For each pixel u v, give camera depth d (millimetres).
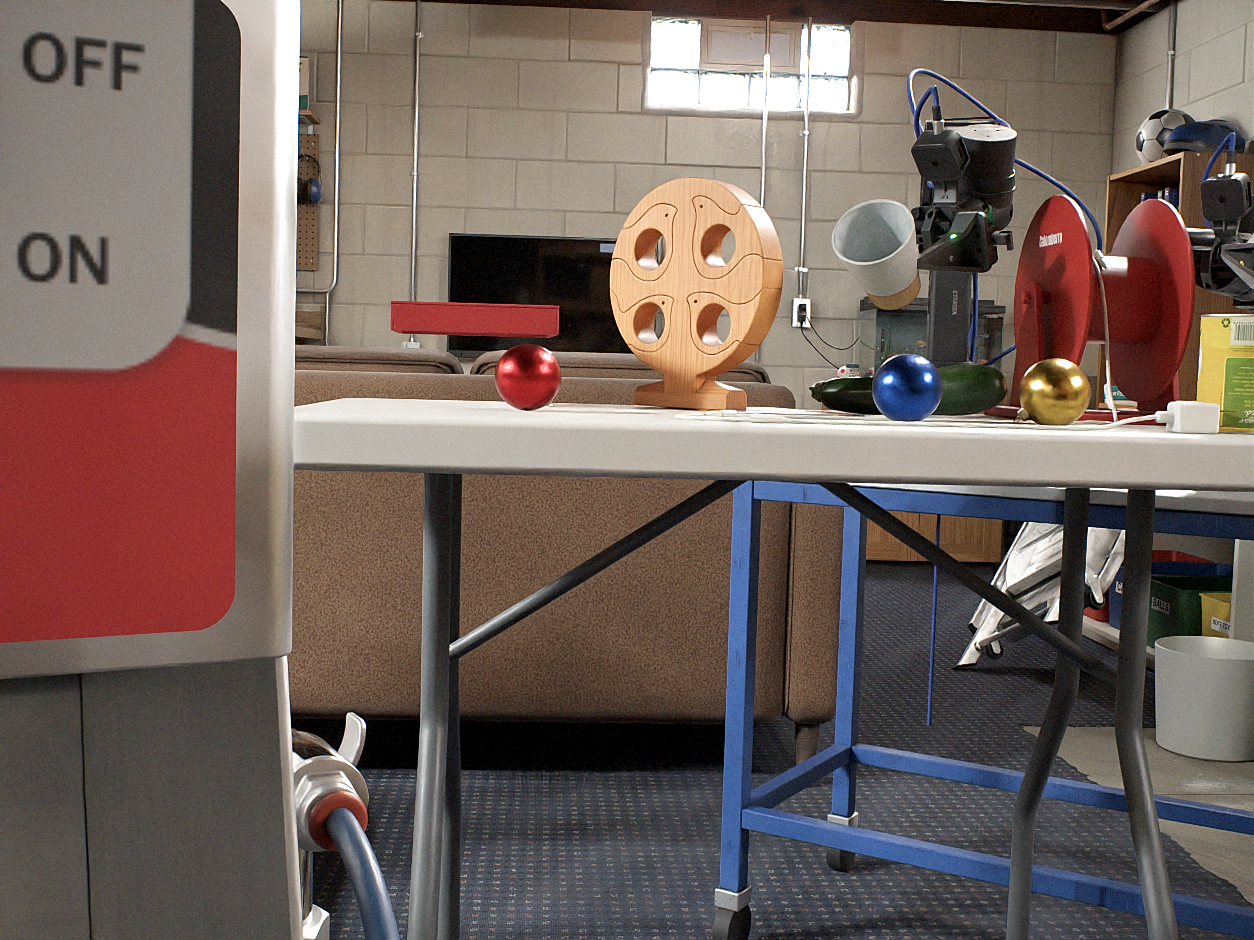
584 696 2461
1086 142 5598
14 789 343
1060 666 1401
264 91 169
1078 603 1391
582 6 5557
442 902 1479
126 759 289
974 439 1079
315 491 2406
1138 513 1235
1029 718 3118
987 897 2035
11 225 157
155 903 261
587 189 5494
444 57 5424
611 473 1066
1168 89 5069
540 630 2445
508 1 5538
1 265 156
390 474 2409
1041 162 5593
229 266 169
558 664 2451
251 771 190
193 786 226
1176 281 1330
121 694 294
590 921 1910
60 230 159
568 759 2698
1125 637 1247
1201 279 1503
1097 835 2324
